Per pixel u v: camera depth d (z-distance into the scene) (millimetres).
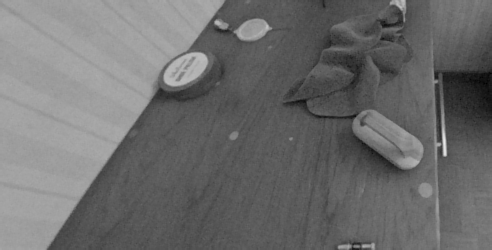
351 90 317
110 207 247
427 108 297
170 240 226
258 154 274
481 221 891
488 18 960
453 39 1070
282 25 407
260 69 351
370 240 219
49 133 231
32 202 218
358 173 256
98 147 273
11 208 204
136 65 314
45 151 228
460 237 865
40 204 224
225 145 283
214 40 395
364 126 263
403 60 333
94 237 230
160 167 271
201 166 269
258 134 289
